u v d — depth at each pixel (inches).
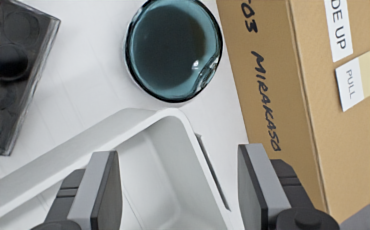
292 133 12.35
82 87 11.47
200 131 13.54
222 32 13.33
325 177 12.06
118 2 11.57
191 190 12.16
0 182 10.44
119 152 12.18
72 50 11.19
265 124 13.29
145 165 12.66
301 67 11.02
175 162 12.01
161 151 12.39
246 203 4.77
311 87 11.24
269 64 12.00
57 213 4.24
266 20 11.41
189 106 13.19
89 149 9.94
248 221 4.69
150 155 12.68
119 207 5.20
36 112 11.01
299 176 12.88
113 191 4.81
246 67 12.97
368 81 12.14
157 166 12.85
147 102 12.47
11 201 8.75
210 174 11.04
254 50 12.32
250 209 4.50
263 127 13.45
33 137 11.08
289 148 12.75
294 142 12.43
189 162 11.28
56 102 11.21
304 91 11.33
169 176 12.93
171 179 12.93
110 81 11.82
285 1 10.58
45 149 11.28
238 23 12.47
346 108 11.79
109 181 4.58
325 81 11.45
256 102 13.24
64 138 11.47
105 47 11.60
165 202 13.21
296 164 12.77
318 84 11.35
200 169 10.98
